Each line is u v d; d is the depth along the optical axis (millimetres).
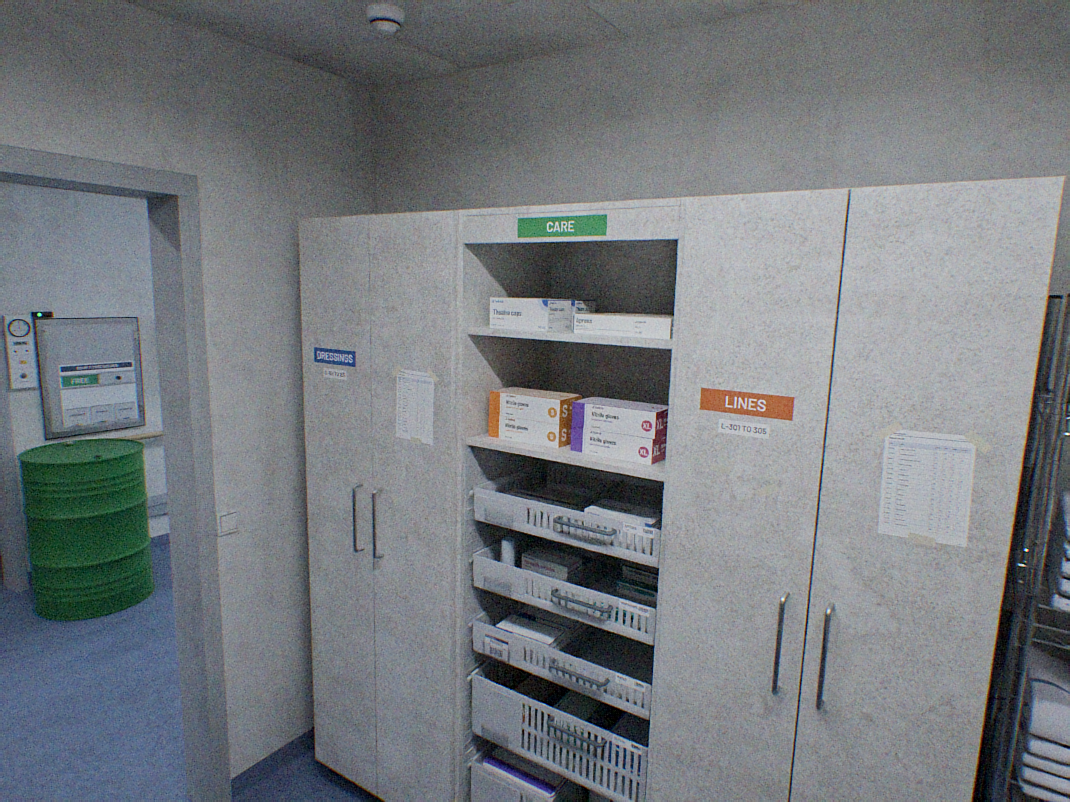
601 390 2175
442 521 1981
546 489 2297
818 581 1402
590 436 1781
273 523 2416
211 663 2256
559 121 2152
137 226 4309
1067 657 1584
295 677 2578
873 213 1262
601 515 1813
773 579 1454
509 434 1928
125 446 3931
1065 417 1145
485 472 2037
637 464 1696
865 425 1315
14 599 3883
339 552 2264
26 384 3872
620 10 1799
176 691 3054
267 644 2453
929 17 1579
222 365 2184
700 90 1894
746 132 1839
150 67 1901
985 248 1173
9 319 3769
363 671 2272
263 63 2185
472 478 1986
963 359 1211
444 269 1857
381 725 2254
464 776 2122
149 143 1922
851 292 1299
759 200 1373
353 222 2032
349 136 2503
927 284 1228
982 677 1257
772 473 1427
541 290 2188
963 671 1273
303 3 1807
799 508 1405
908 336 1255
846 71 1688
